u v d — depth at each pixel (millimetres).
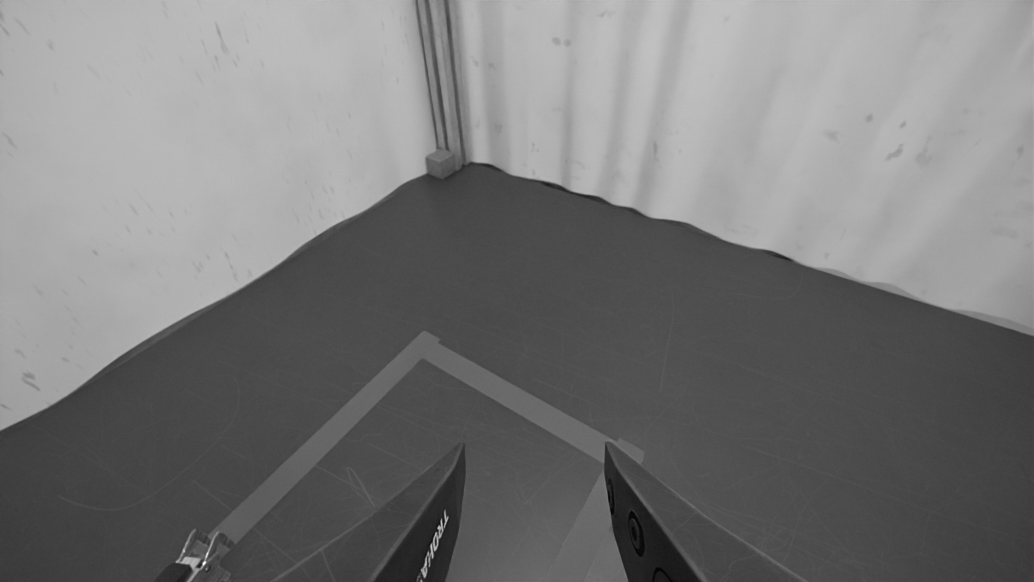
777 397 449
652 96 596
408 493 91
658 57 564
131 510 376
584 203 727
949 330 512
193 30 449
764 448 409
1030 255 474
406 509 85
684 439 417
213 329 530
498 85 715
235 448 417
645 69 578
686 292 566
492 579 335
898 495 376
